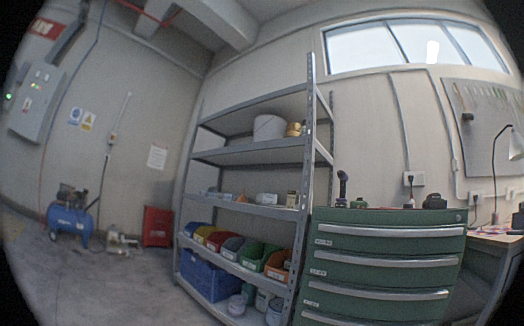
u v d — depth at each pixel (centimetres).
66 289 32.7
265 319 82.9
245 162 150.8
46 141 78.8
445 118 63.9
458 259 24.3
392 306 35.4
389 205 83.0
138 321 55.9
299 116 125.9
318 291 55.4
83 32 87.5
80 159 131.3
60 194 84.9
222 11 166.5
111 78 157.5
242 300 90.9
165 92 237.6
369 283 45.0
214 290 97.1
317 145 83.6
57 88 78.6
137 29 160.8
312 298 55.7
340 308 47.4
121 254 136.3
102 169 160.0
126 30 154.0
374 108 101.3
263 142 95.7
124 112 184.2
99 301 50.0
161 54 218.1
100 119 153.8
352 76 115.3
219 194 133.0
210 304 92.4
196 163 223.7
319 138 124.0
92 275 70.6
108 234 146.0
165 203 240.4
